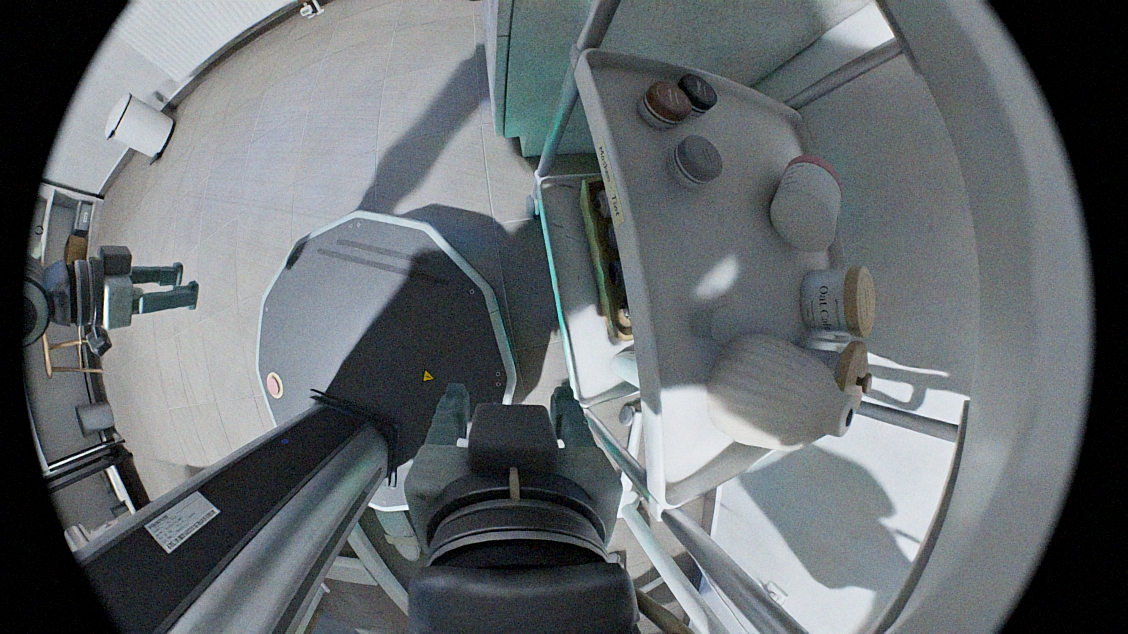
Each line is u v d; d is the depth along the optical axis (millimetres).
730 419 207
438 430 154
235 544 65
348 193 565
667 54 295
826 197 172
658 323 224
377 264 365
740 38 221
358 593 592
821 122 250
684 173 205
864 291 184
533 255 669
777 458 505
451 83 592
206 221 418
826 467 354
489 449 88
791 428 153
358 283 361
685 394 234
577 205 520
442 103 594
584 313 533
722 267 235
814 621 226
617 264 492
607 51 177
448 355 394
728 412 206
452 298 391
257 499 117
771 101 222
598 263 480
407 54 548
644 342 203
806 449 417
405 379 383
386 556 620
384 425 368
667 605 863
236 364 497
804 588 309
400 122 576
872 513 212
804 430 146
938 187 96
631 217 186
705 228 230
